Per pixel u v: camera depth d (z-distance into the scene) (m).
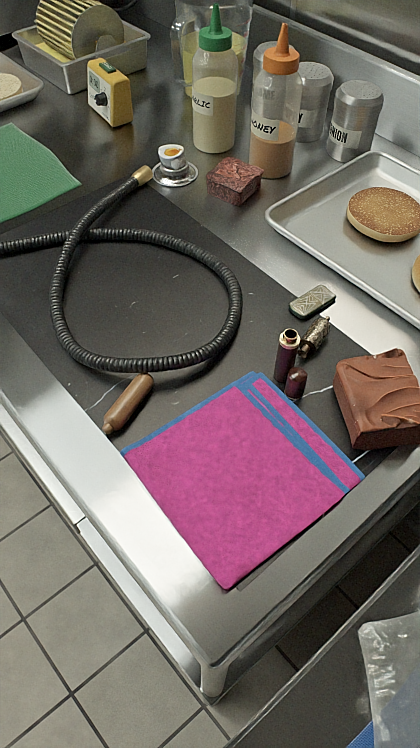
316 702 0.394
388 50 0.785
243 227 0.698
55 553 1.356
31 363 0.565
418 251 0.673
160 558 0.447
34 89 0.864
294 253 0.669
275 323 0.600
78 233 0.646
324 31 0.850
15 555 1.351
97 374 0.556
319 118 0.793
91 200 0.727
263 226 0.699
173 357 0.532
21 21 1.024
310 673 0.406
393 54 0.783
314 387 0.549
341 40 0.836
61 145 0.809
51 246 0.672
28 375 0.556
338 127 0.755
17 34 0.923
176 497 0.470
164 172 0.749
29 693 1.169
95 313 0.606
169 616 0.422
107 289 0.628
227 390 0.538
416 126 0.777
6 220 0.702
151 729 1.132
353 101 0.717
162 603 0.427
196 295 0.624
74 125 0.844
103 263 0.654
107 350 0.575
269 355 0.573
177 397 0.540
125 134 0.828
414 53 0.757
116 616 1.269
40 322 0.597
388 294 0.628
